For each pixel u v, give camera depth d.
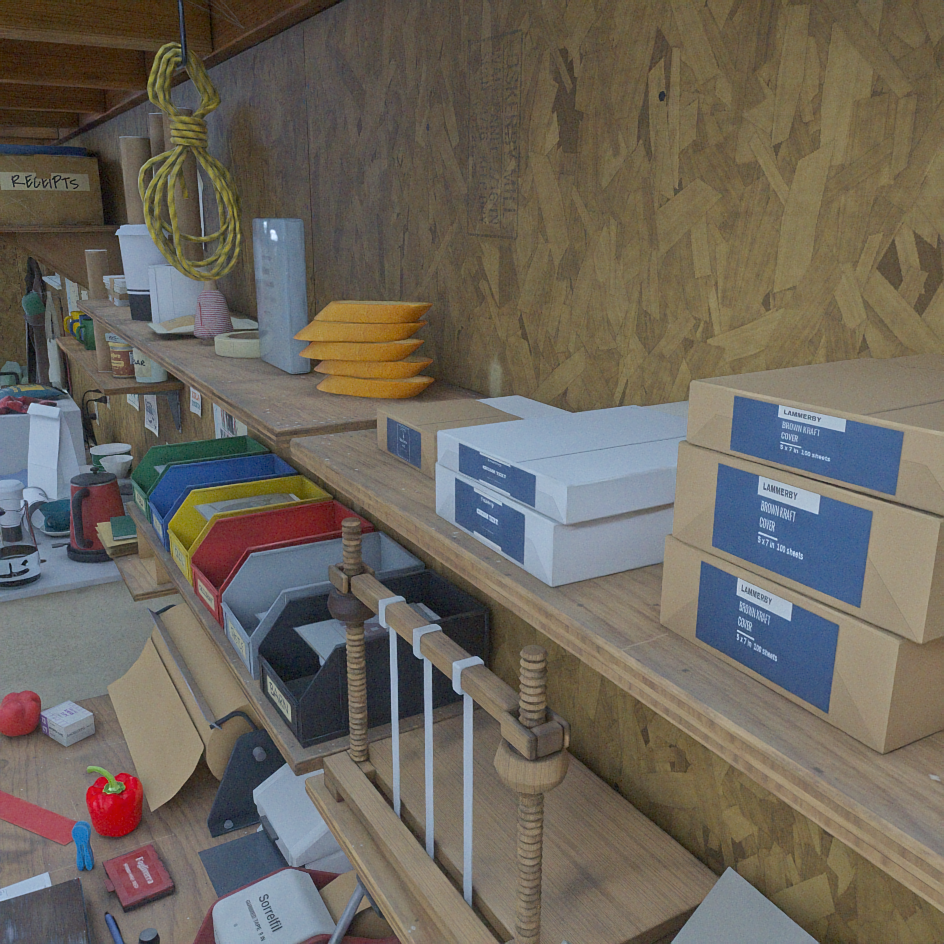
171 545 1.501
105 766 1.643
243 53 1.609
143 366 2.370
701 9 0.671
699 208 0.699
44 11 1.492
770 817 0.721
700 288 0.710
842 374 0.420
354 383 1.006
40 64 2.023
